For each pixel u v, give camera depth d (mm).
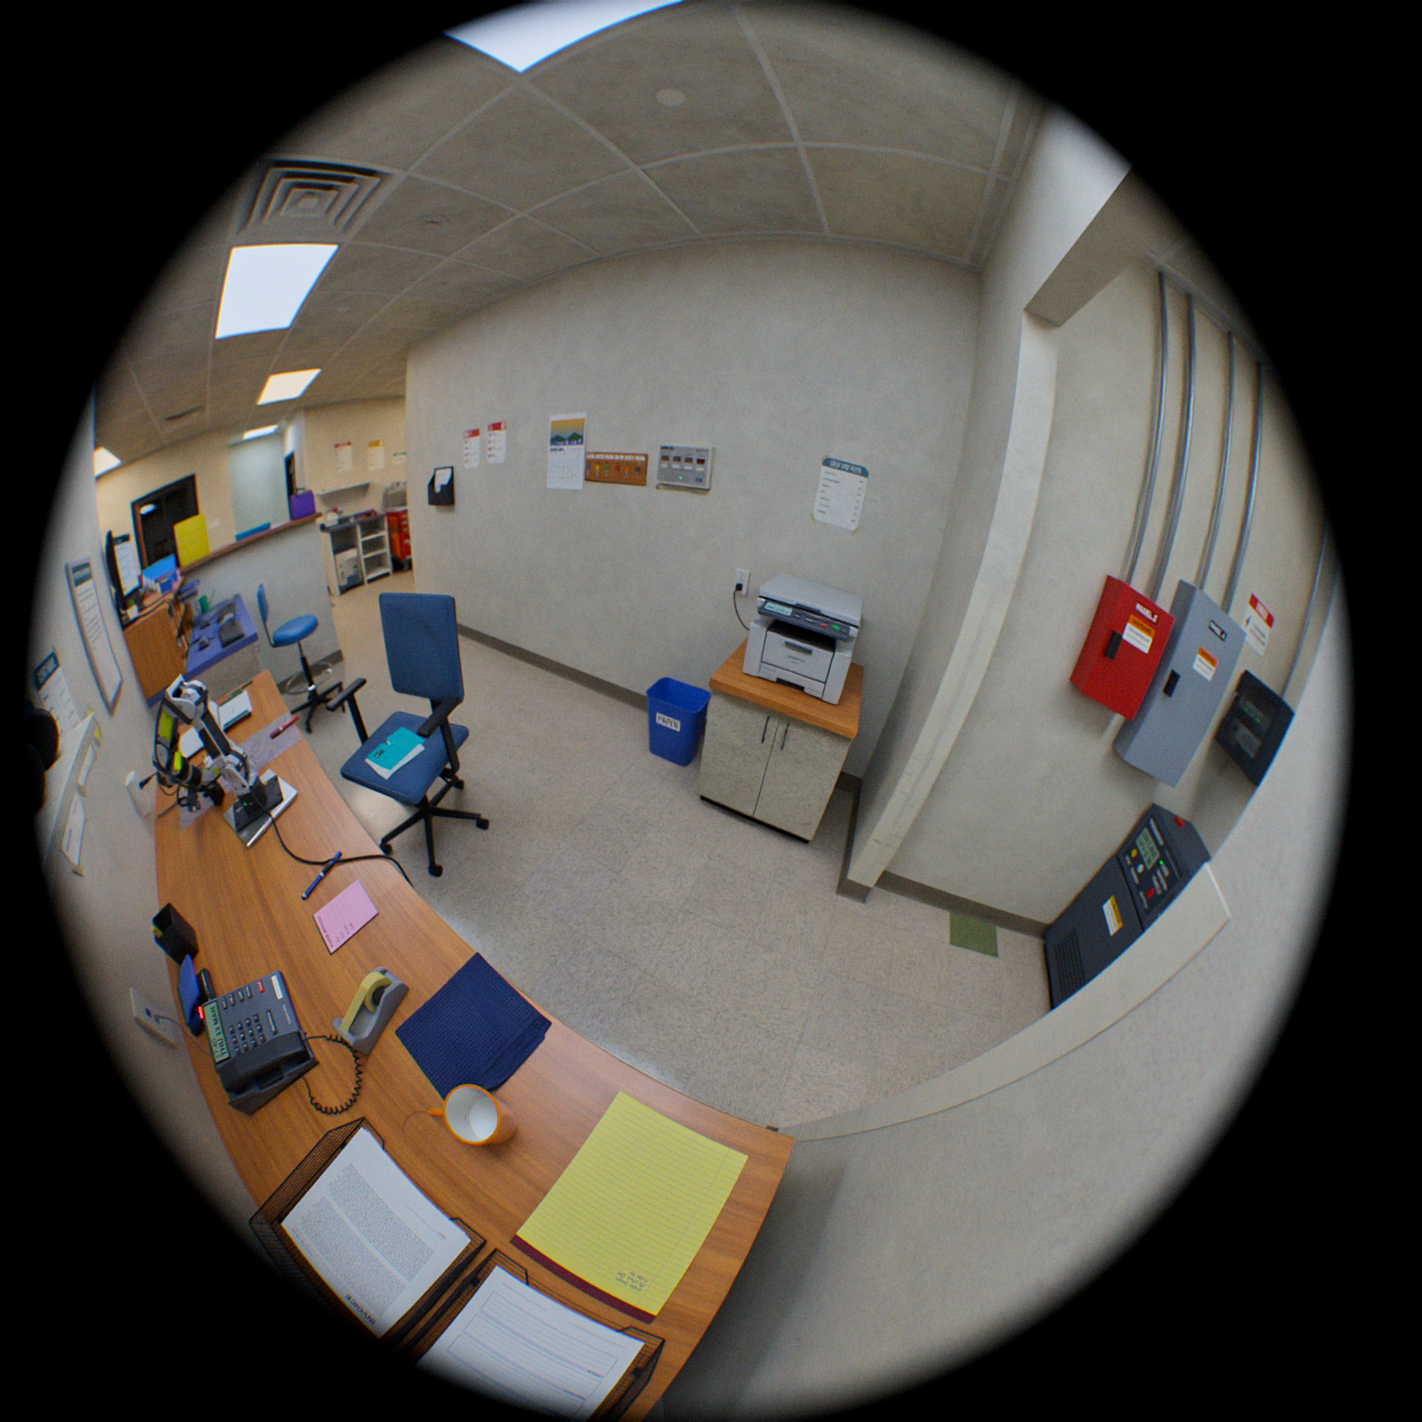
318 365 1672
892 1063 951
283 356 1184
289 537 1839
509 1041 444
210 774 516
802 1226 321
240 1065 166
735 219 943
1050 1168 89
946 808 1320
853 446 1417
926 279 891
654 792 1995
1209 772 607
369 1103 283
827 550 1678
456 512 2628
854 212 720
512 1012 485
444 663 1371
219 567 1325
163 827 399
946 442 1220
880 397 1263
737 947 1356
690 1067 971
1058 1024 190
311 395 2312
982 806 1241
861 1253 179
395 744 1312
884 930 1422
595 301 1505
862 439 1386
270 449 3140
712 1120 397
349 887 570
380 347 1883
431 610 1279
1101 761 921
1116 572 699
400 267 928
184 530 967
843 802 2065
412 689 1444
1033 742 1055
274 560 1774
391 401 3775
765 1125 813
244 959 340
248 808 569
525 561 2510
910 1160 258
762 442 1582
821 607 1377
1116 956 712
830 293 1111
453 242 892
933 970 1245
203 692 436
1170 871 598
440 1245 147
